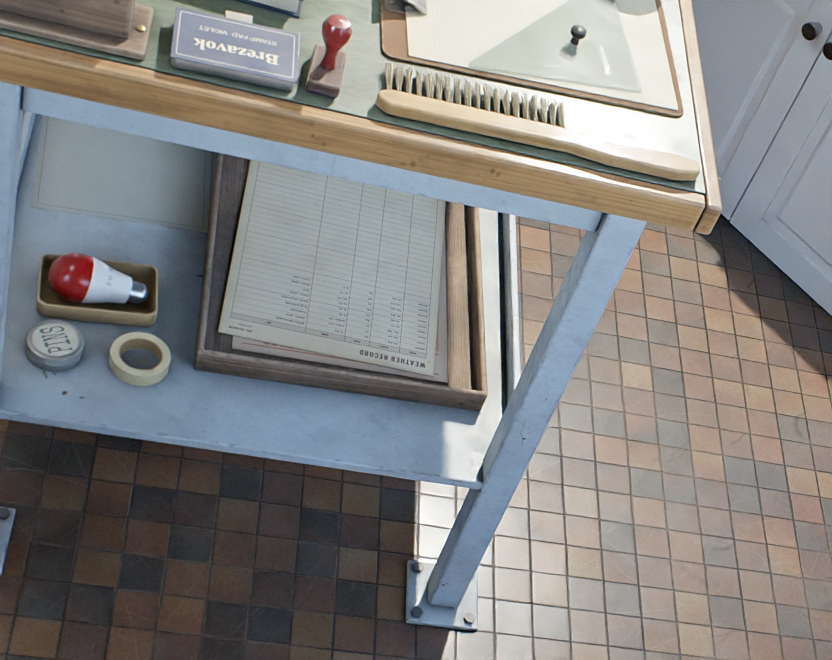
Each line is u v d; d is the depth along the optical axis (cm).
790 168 281.7
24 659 193.4
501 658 218.0
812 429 268.9
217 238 206.4
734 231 294.7
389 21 157.1
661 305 274.7
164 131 151.8
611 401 256.0
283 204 214.1
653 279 278.2
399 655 212.5
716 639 233.5
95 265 189.9
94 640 198.2
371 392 199.6
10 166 152.3
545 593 227.5
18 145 153.2
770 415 267.4
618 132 159.8
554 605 226.7
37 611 197.9
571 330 177.2
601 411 253.8
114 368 187.6
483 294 218.8
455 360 208.2
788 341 280.9
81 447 214.9
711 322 276.6
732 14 275.4
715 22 278.4
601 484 244.2
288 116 144.4
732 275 286.6
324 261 210.3
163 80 140.9
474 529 205.2
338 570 217.4
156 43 143.4
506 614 222.8
